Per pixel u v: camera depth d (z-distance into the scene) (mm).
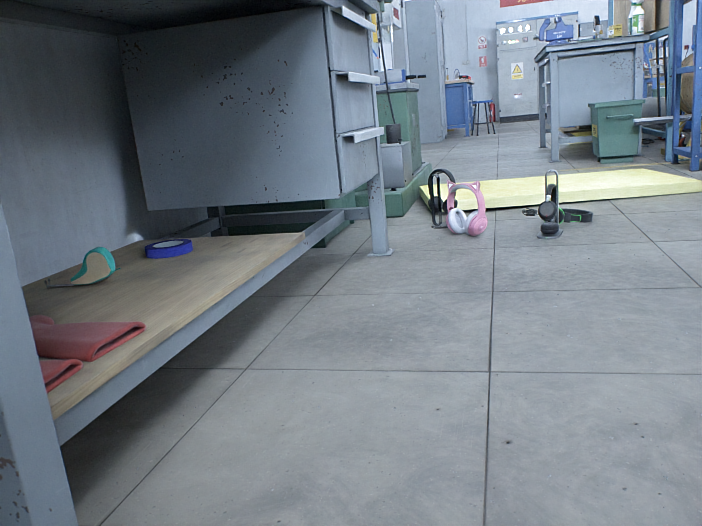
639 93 4198
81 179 1678
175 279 1298
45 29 1564
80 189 1673
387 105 3341
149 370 945
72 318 1089
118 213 1834
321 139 1609
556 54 4258
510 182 3168
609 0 5667
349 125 1690
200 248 1604
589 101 4333
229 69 1619
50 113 1571
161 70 1665
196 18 1768
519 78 12551
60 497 558
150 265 1459
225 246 1598
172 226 2130
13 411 509
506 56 12501
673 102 3641
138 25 1788
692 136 3302
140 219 1944
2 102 1421
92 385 807
